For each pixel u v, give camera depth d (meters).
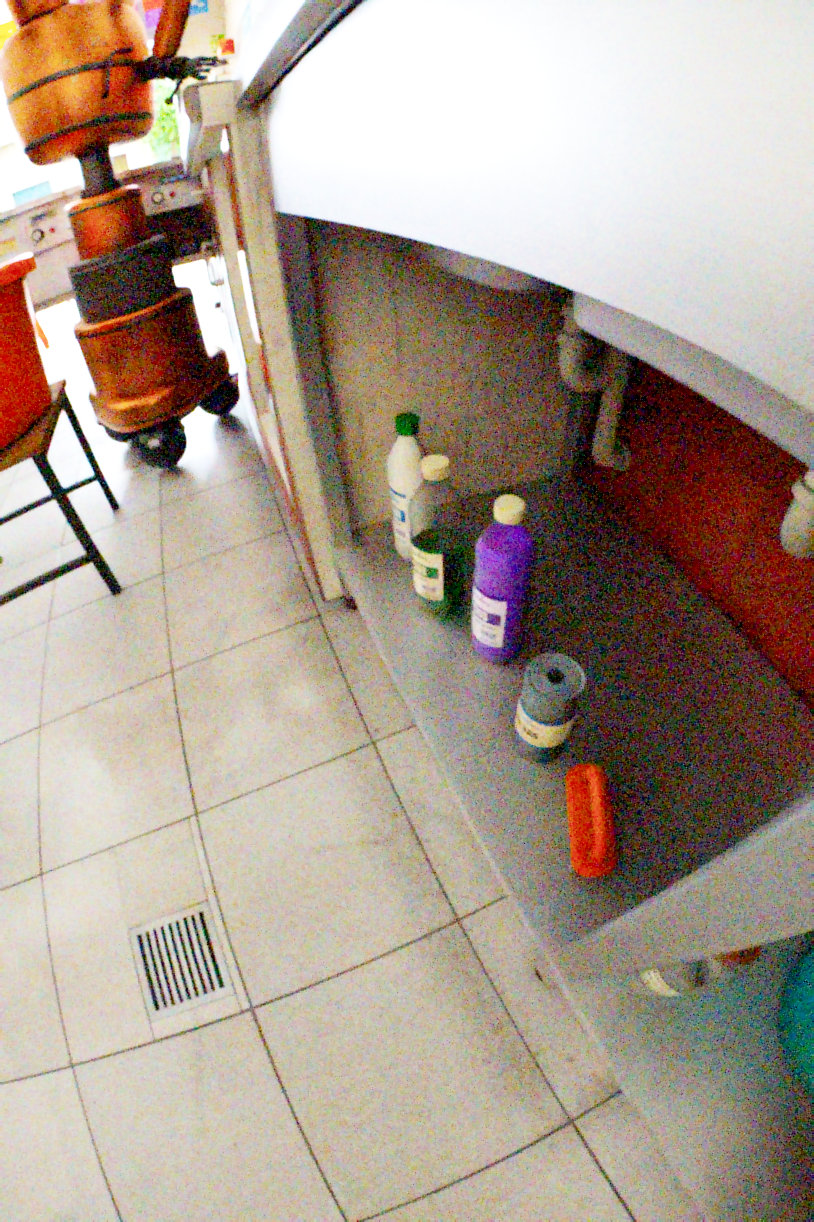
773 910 0.144
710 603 0.837
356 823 0.751
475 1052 0.559
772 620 0.754
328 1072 0.529
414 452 0.705
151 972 0.578
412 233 0.193
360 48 0.148
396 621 0.777
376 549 0.878
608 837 0.510
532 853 0.571
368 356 0.686
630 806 0.610
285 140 0.308
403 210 0.191
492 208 0.138
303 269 0.504
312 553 0.921
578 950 0.381
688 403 0.734
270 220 0.469
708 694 0.719
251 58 0.225
